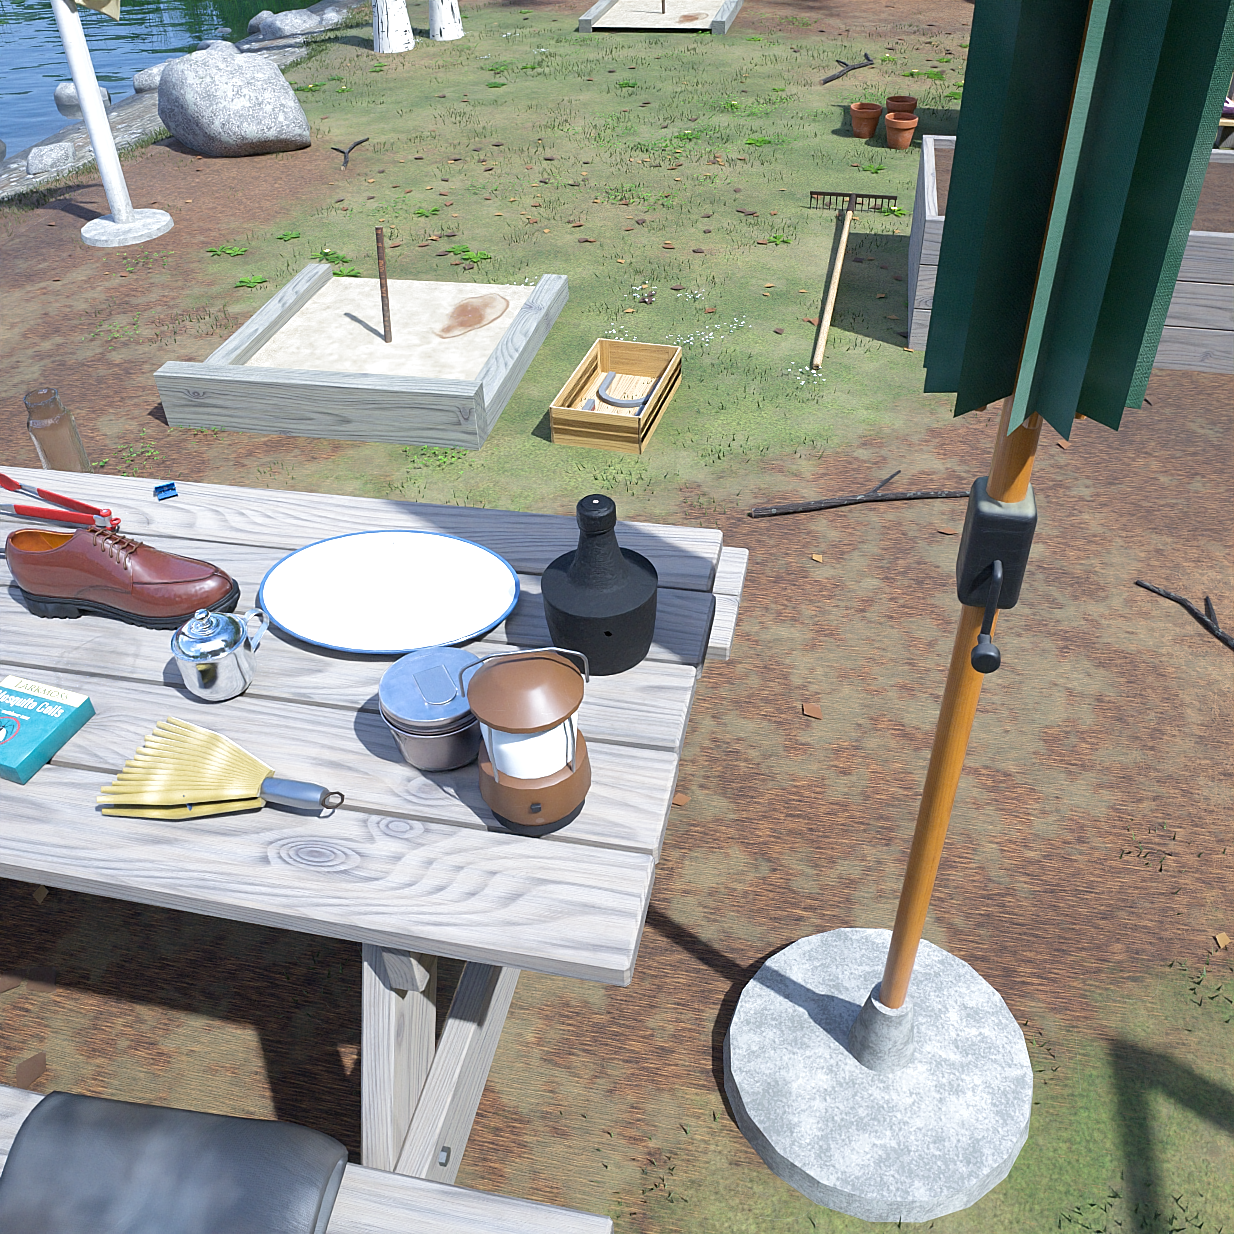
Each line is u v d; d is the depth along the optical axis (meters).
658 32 7.487
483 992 1.426
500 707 1.075
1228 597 2.613
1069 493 2.974
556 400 3.217
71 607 1.471
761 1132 1.619
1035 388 0.931
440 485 3.098
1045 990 1.832
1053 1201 1.567
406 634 1.429
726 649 1.883
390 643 1.395
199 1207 1.143
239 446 3.304
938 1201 1.540
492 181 5.121
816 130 5.603
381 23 7.185
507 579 1.484
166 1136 1.198
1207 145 0.823
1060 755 2.240
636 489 3.050
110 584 1.432
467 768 1.253
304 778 1.248
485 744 1.142
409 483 3.111
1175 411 3.301
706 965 1.893
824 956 1.836
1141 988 1.827
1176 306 3.385
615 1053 1.773
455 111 6.085
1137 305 0.876
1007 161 0.831
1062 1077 1.713
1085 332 0.872
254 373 3.278
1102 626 2.546
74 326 4.031
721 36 7.339
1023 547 1.064
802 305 3.951
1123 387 0.916
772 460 3.146
